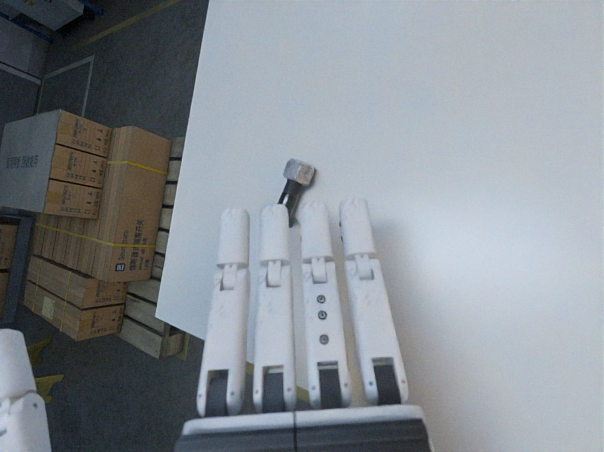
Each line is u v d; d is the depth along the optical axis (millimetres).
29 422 95
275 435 79
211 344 105
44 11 2297
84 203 1271
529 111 160
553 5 160
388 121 200
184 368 1401
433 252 177
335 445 77
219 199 277
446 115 182
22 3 2239
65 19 2360
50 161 1160
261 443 78
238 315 111
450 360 167
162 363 1486
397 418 83
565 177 150
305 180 213
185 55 1669
